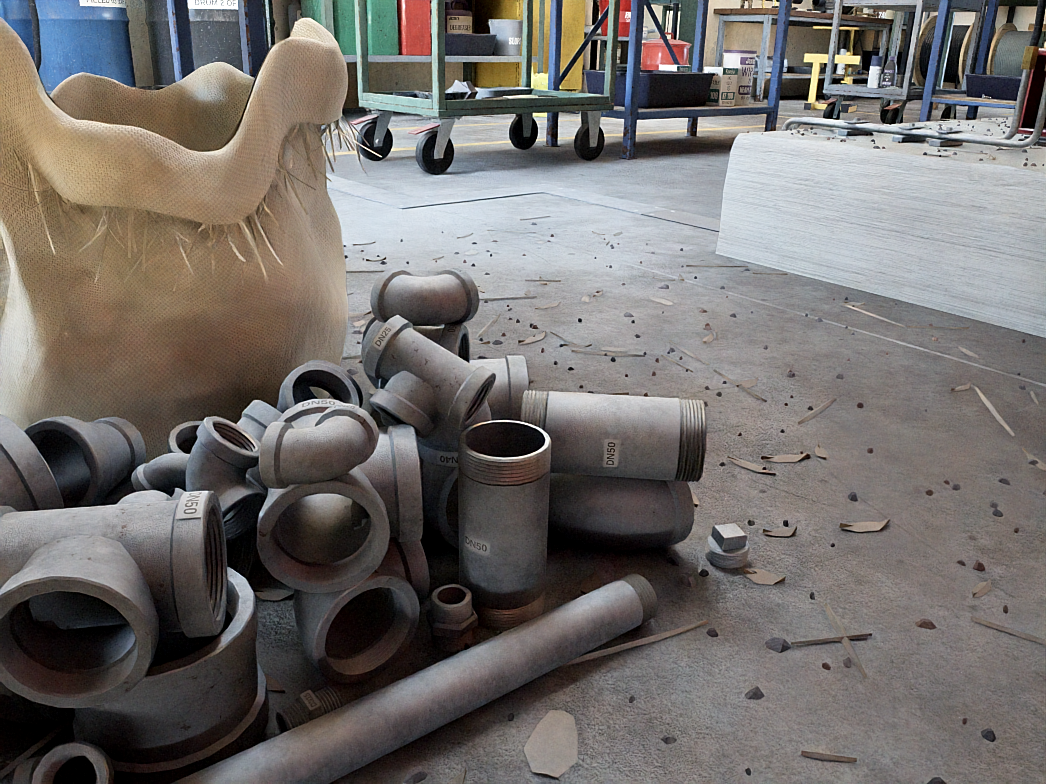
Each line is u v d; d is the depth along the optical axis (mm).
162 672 404
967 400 950
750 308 1267
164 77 3646
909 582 621
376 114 2663
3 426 547
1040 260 1155
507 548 536
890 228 1318
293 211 781
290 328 778
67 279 697
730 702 504
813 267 1442
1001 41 6574
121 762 425
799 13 6221
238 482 526
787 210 1460
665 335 1141
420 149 2393
